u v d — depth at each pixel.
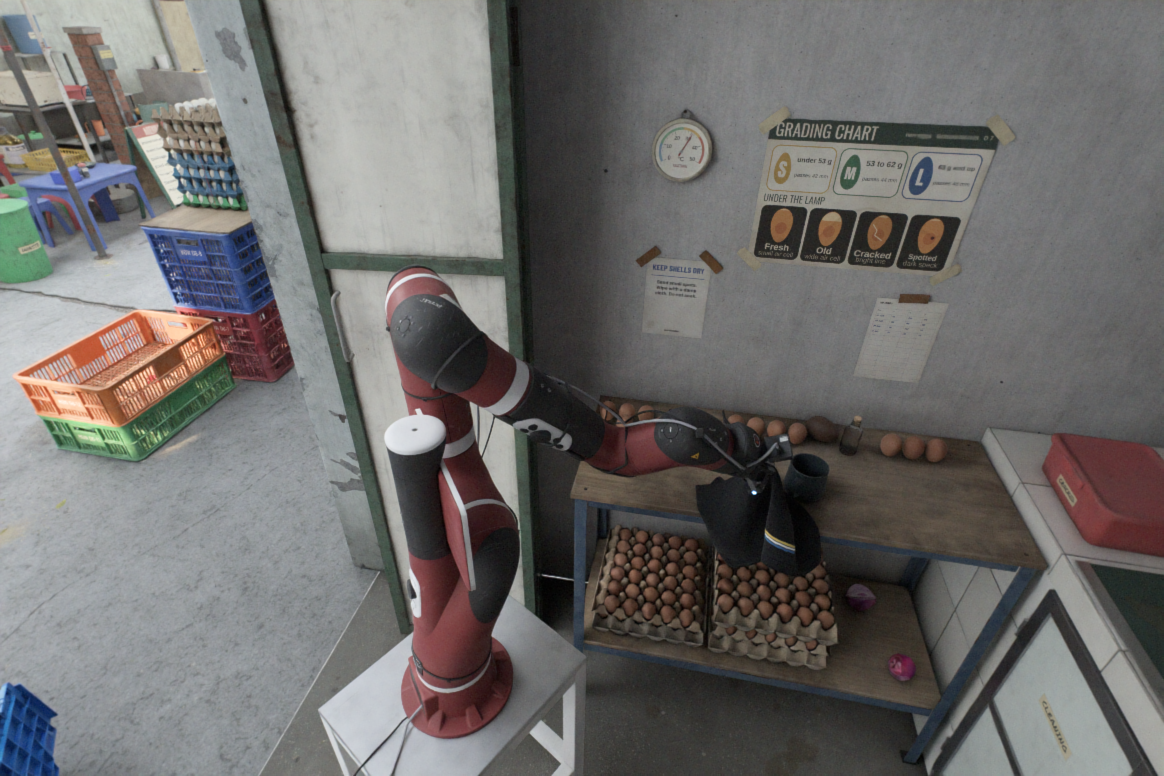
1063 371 1.396
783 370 1.527
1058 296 1.310
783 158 1.260
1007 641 1.339
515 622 1.288
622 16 1.179
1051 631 1.183
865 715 1.758
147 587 2.081
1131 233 1.221
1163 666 0.985
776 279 1.403
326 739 1.680
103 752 1.652
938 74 1.137
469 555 0.829
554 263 1.485
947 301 1.358
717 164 1.291
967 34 1.098
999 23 1.082
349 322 1.327
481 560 0.979
